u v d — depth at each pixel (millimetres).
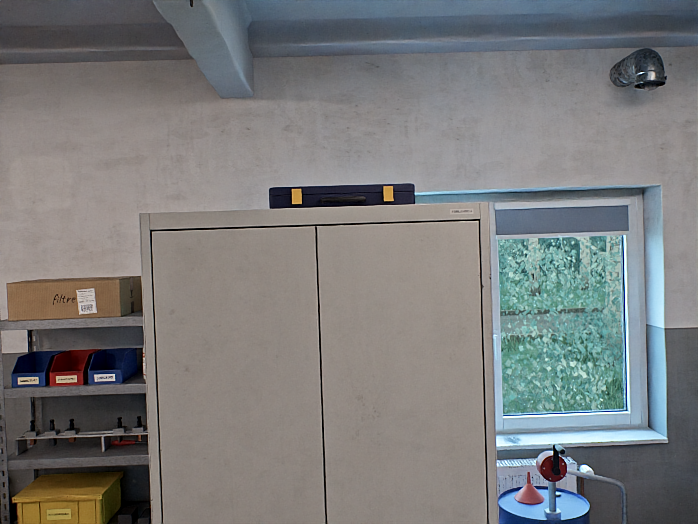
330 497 1769
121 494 3363
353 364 1763
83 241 3330
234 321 1752
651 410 3593
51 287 2960
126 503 3315
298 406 1761
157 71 3321
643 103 3389
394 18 3140
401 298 1762
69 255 3330
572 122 3381
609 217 3564
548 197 3588
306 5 2956
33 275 3327
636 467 3429
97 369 3099
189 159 3335
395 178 3364
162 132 3328
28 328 2949
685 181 3403
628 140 3391
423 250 1761
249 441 1760
